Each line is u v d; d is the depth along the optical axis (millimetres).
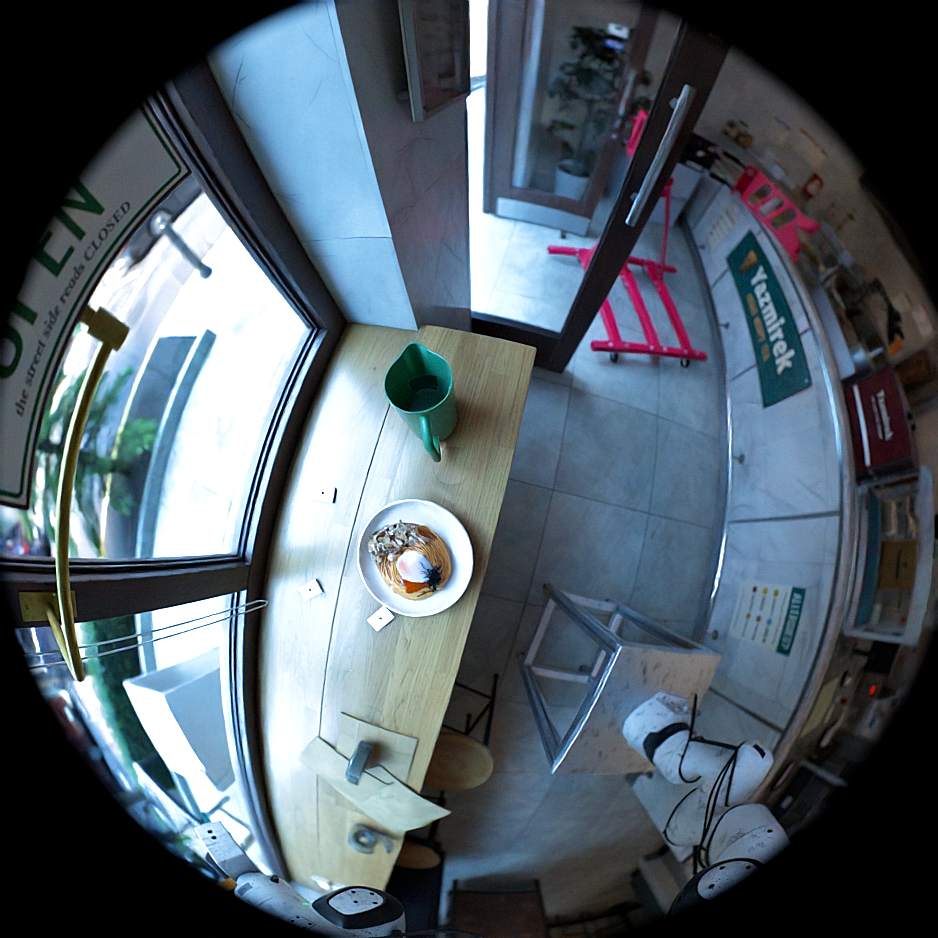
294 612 490
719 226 1275
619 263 706
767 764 129
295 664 466
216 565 372
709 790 170
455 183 479
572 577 1296
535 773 1055
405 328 610
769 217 570
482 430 563
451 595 482
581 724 494
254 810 278
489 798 1009
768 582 816
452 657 480
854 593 377
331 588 503
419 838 863
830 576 485
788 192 870
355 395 577
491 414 569
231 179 165
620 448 1416
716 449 1420
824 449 634
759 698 567
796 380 801
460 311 955
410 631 490
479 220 1754
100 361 76
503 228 1733
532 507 1360
